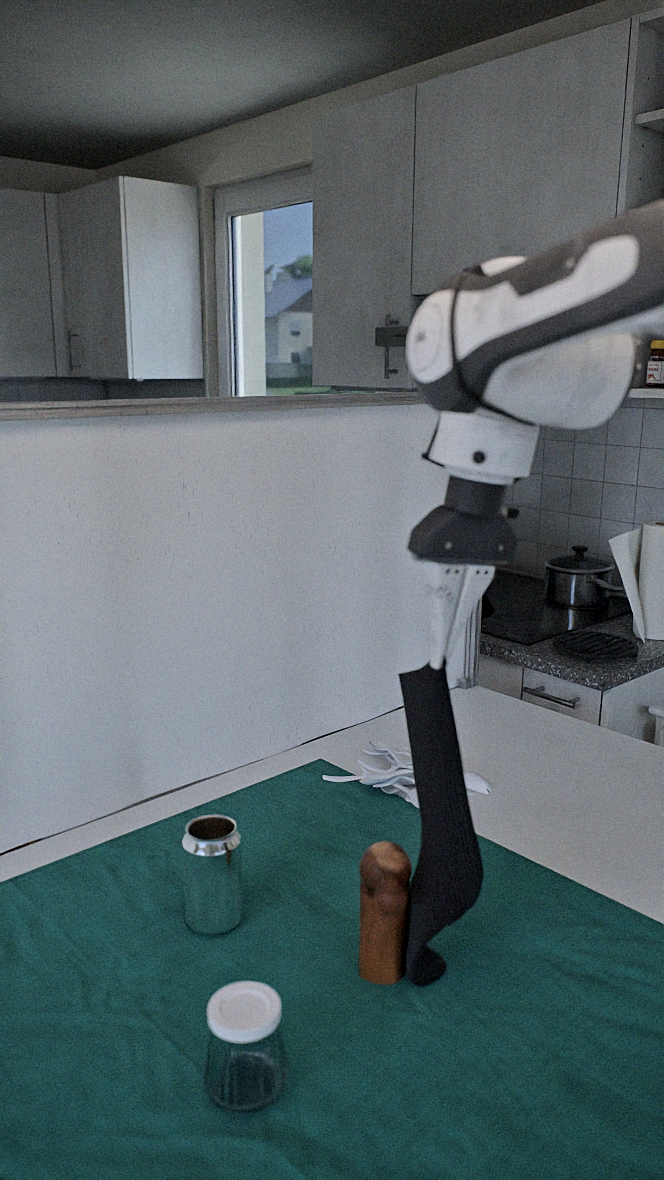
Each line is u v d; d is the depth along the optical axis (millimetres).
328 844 1199
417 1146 738
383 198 2373
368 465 1504
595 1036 860
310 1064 824
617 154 1861
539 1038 857
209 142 3498
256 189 3369
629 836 1227
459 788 851
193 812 1282
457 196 2189
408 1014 888
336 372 2620
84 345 3786
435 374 642
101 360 3693
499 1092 793
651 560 1996
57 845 1195
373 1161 724
